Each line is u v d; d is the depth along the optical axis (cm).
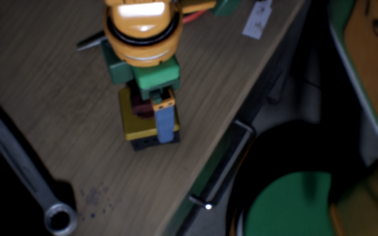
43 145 64.4
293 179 124.1
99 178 62.2
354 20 39.1
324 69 156.9
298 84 155.1
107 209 60.5
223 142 74.1
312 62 158.1
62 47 70.5
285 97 153.5
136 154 63.3
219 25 70.8
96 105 66.4
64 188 61.8
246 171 144.3
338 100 152.2
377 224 92.4
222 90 66.4
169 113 48.9
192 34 70.3
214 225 138.3
